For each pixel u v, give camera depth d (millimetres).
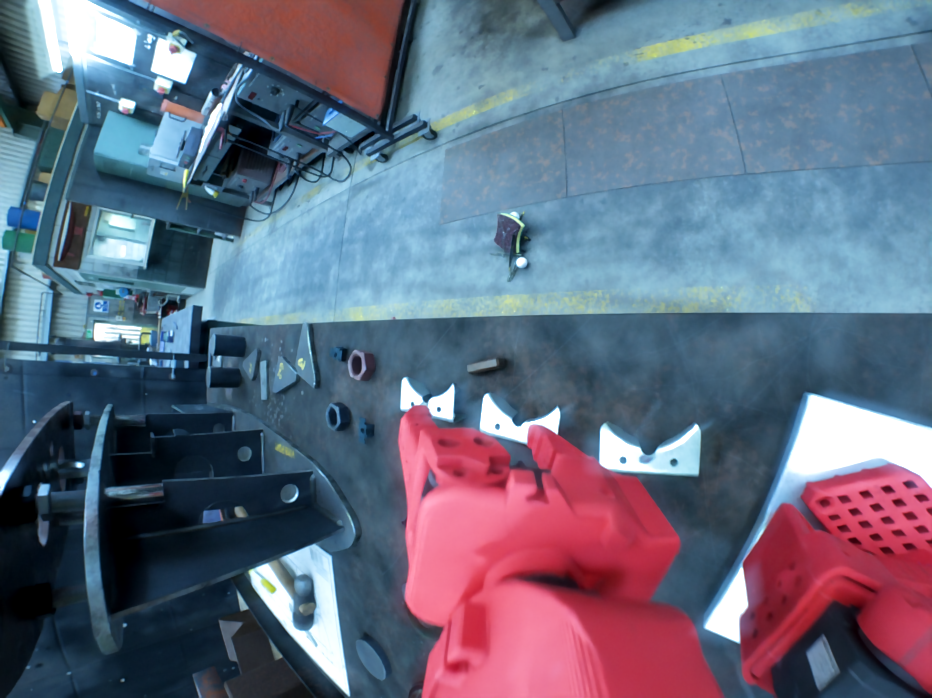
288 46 1081
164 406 921
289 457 472
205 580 218
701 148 845
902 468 89
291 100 1525
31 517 161
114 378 781
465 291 1386
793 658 54
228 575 237
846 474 111
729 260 804
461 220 1429
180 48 1504
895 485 87
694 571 166
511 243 1201
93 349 725
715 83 797
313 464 425
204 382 1024
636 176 981
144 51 1484
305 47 1146
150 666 705
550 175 1179
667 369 196
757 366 161
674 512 181
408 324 340
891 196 502
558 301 1139
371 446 364
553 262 1159
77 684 517
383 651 337
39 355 4555
